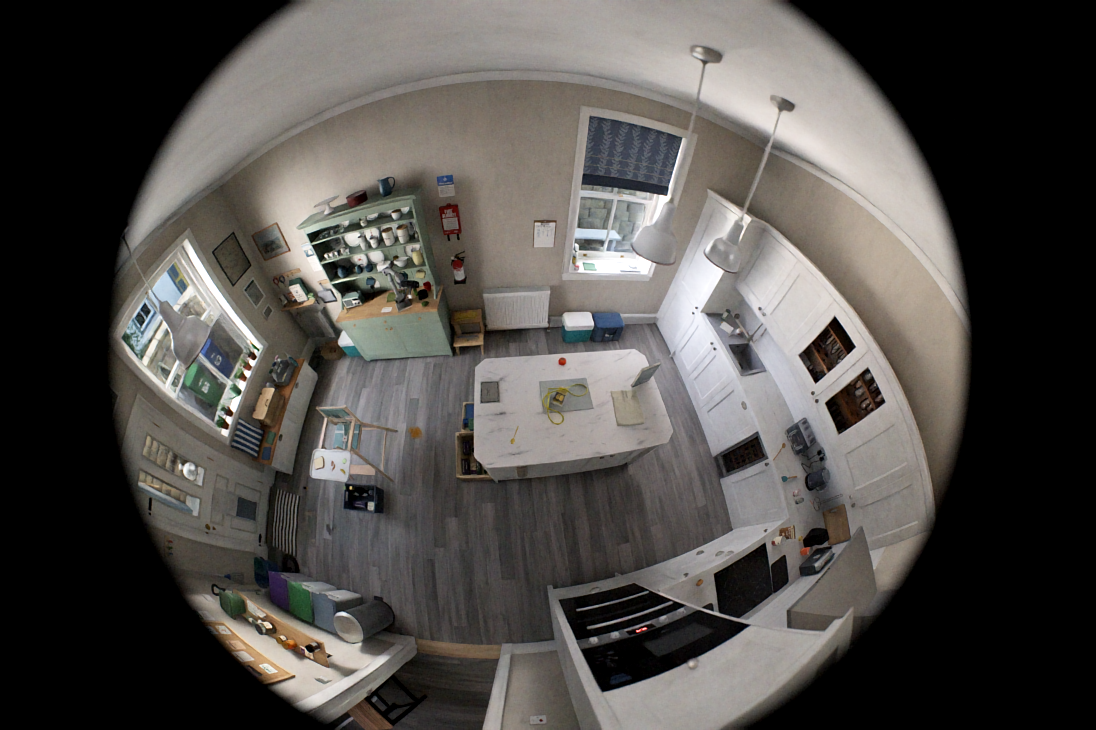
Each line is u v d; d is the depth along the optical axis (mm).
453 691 795
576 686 442
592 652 535
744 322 2504
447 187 1911
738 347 2400
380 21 180
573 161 1853
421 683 793
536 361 2098
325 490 1957
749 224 1673
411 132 1428
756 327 2312
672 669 303
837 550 689
